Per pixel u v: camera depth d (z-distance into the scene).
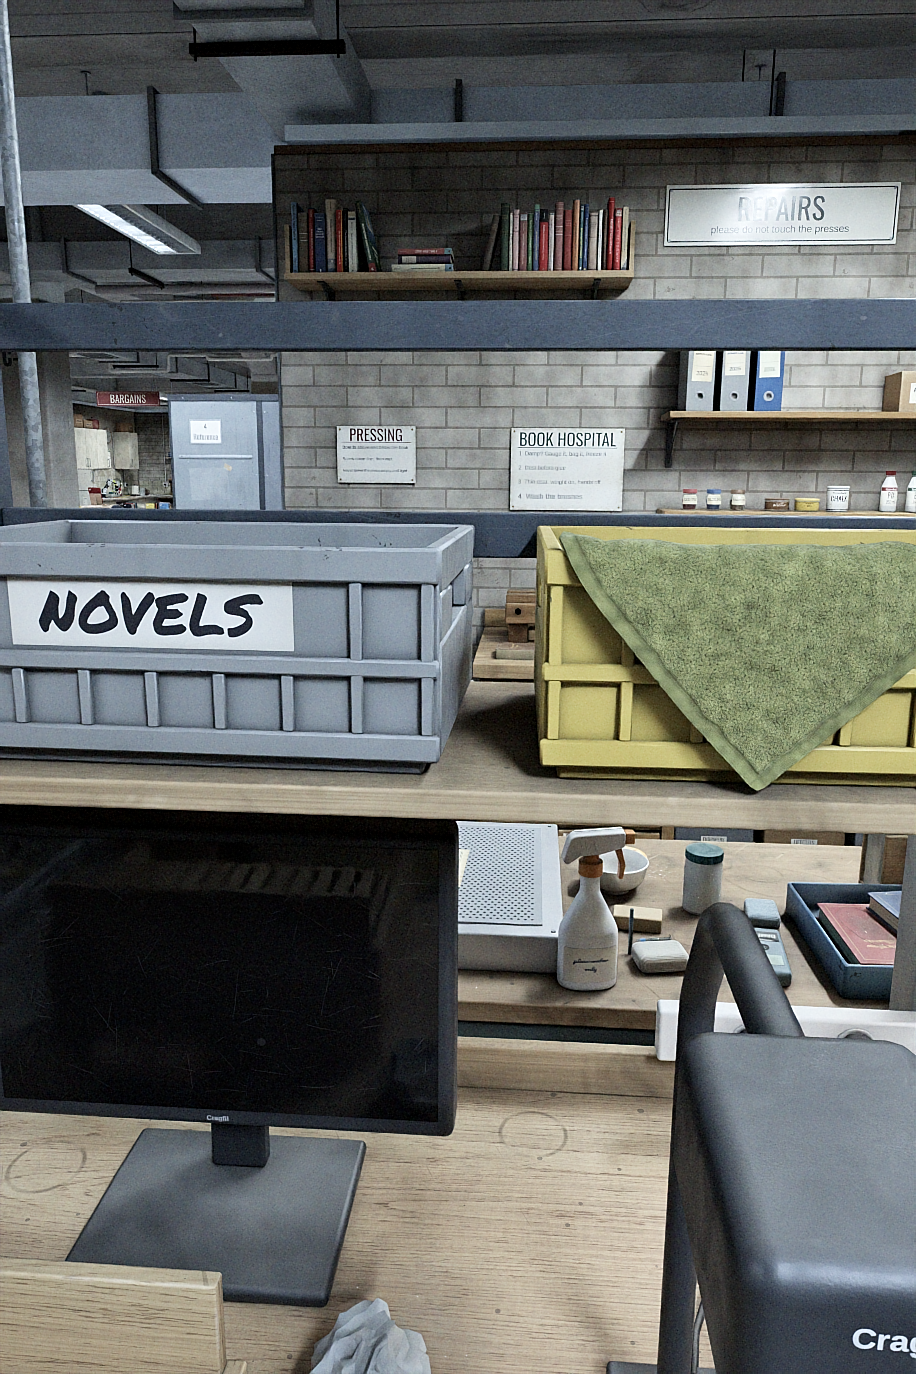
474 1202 0.852
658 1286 0.765
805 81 3.551
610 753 0.608
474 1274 0.775
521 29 3.337
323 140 3.408
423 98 3.660
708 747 0.603
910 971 0.980
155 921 0.775
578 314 0.816
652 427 3.539
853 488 3.530
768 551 0.572
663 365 3.491
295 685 0.622
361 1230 0.819
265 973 0.778
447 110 3.662
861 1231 0.268
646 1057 0.986
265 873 0.759
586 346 0.821
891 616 0.565
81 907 0.778
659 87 3.591
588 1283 0.768
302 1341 0.715
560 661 0.599
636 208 3.389
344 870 0.754
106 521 0.876
